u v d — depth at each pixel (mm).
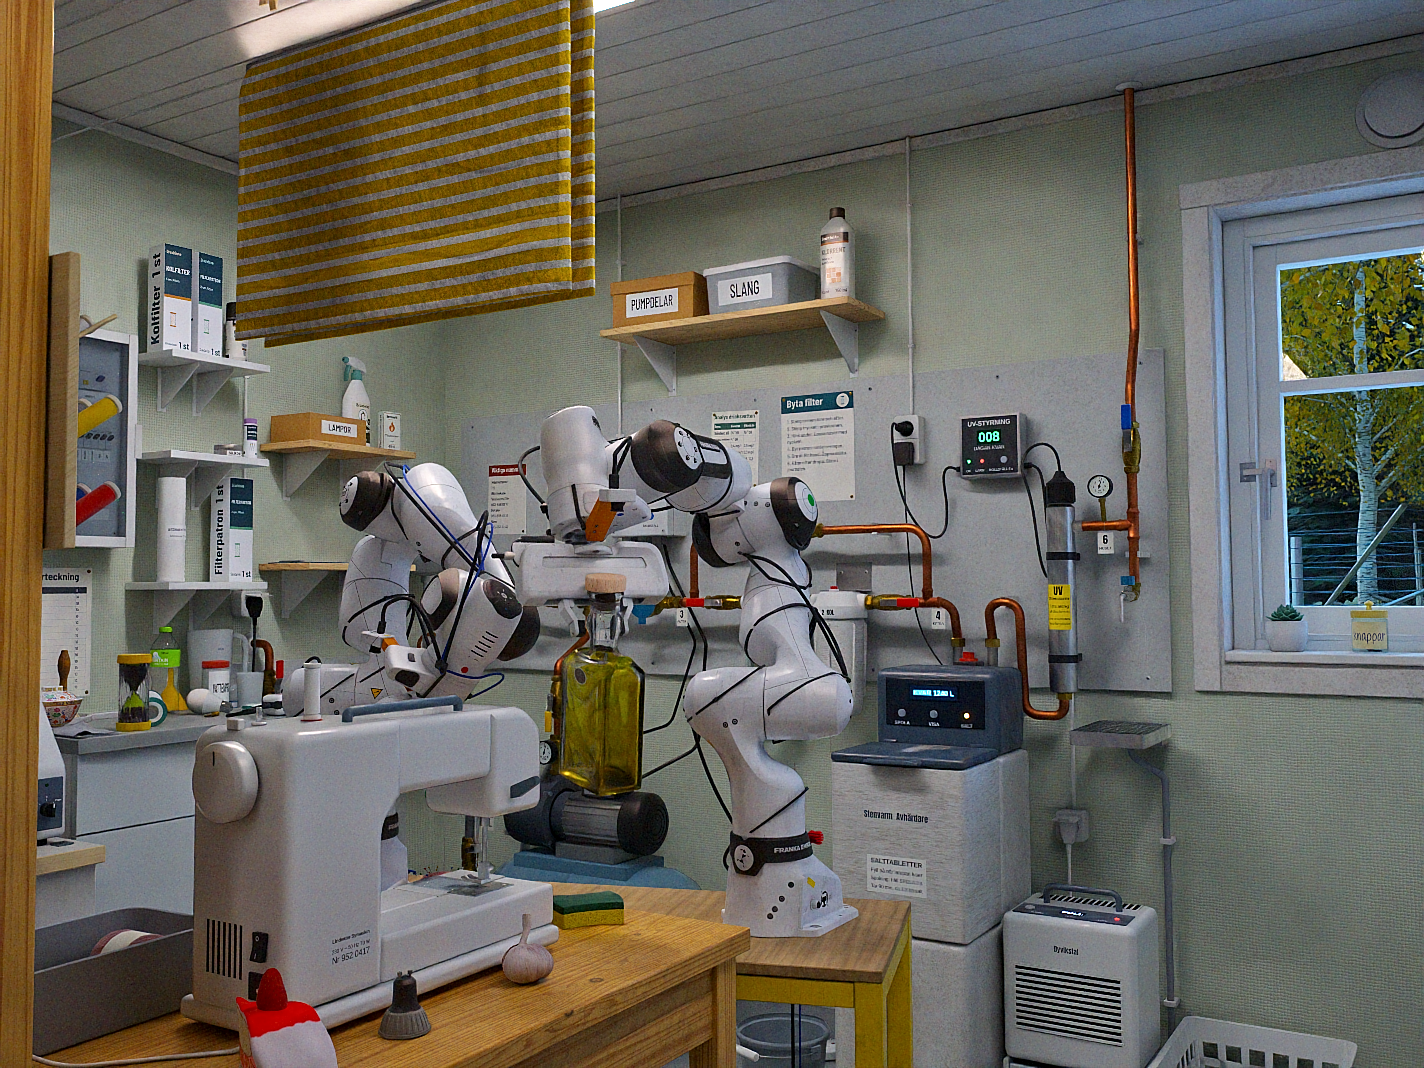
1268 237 2862
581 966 1432
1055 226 3007
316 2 2451
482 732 1423
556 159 1280
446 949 1350
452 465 3983
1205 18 2545
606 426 3655
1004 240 3072
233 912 1204
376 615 2125
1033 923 2570
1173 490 2842
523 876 3317
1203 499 2796
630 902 2063
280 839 1176
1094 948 2504
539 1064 1266
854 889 2631
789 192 3389
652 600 1669
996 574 3031
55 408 1043
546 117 1287
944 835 2534
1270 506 2806
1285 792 2698
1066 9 2501
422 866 3862
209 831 1227
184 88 2865
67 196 2961
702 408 3486
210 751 1192
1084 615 2918
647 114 3039
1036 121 3028
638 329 3358
